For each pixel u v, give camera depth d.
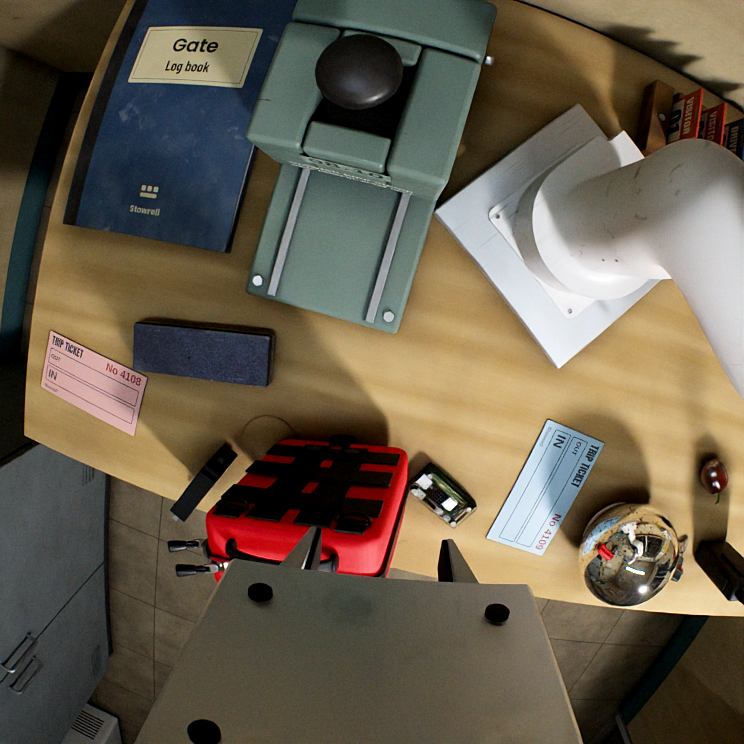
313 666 0.092
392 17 0.307
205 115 0.449
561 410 0.520
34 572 0.942
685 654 1.340
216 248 0.479
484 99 0.454
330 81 0.275
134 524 1.424
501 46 0.438
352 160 0.335
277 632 0.101
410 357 0.514
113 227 0.476
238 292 0.506
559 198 0.384
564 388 0.515
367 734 0.075
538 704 0.082
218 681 0.083
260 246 0.466
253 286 0.474
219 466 0.486
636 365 0.506
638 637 1.463
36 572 0.952
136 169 0.462
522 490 0.539
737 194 0.185
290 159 0.390
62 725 1.064
